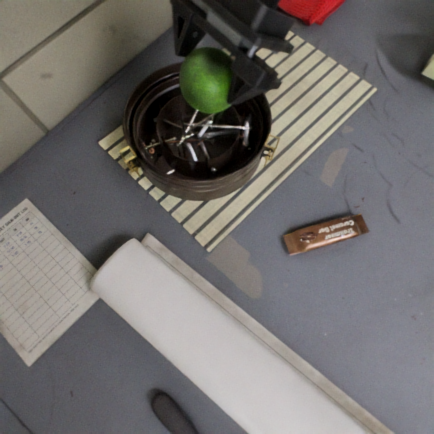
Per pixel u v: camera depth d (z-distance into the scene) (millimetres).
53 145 494
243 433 355
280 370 337
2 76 397
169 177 380
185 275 413
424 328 394
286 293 411
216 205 451
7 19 363
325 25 585
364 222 435
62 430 357
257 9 227
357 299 407
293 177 472
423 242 434
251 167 413
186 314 353
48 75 448
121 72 546
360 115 512
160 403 351
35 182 471
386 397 367
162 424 359
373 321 398
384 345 387
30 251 428
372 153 486
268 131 418
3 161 474
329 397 362
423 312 401
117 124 507
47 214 452
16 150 481
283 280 417
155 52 563
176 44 308
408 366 379
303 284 415
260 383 327
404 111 514
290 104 515
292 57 551
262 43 235
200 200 442
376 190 463
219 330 348
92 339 392
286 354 375
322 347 387
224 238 438
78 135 500
